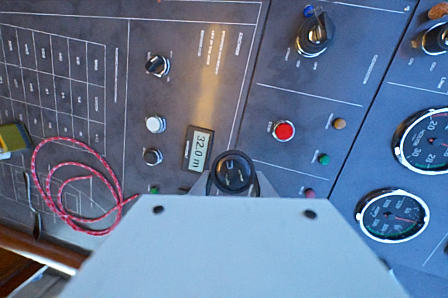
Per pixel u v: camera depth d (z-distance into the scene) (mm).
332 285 57
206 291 56
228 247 71
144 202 100
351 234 77
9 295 1206
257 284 58
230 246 72
